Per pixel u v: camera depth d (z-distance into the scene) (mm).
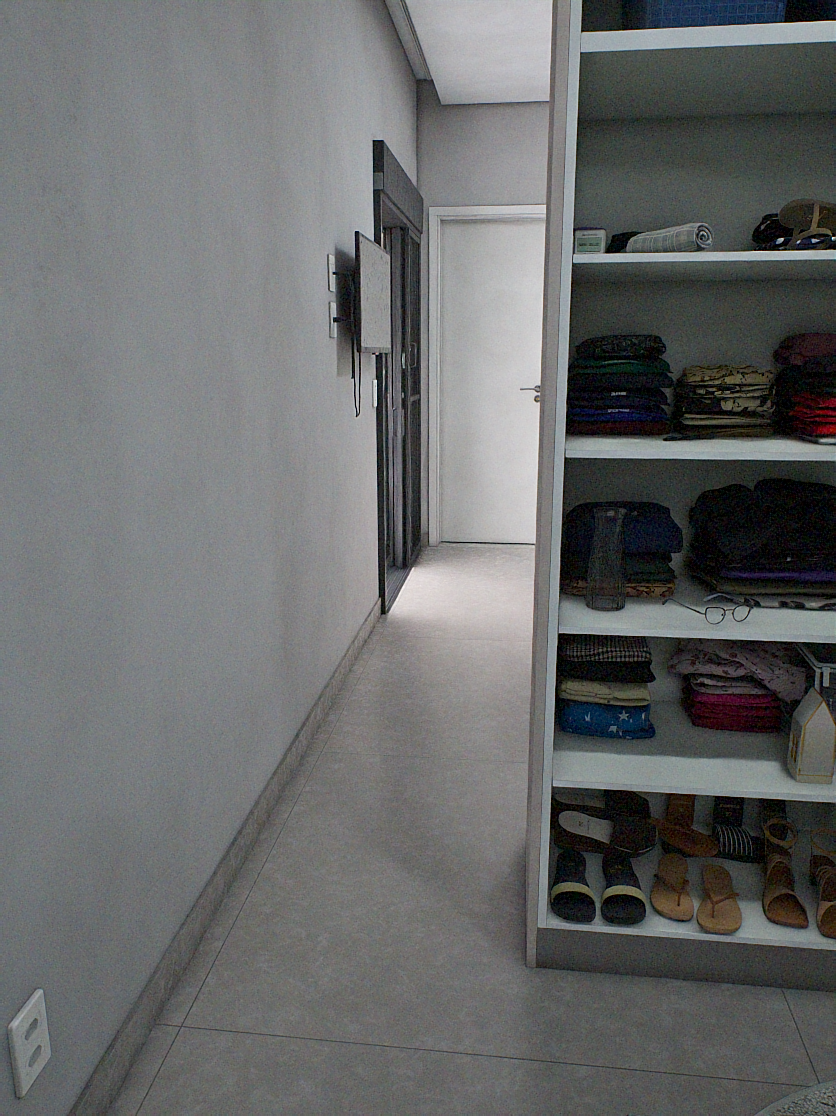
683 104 1714
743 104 1715
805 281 1860
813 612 1736
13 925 1218
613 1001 1745
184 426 1782
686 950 1786
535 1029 1673
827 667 1782
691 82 1574
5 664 1182
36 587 1253
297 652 2745
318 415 2938
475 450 5773
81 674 1389
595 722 1909
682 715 2038
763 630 1625
